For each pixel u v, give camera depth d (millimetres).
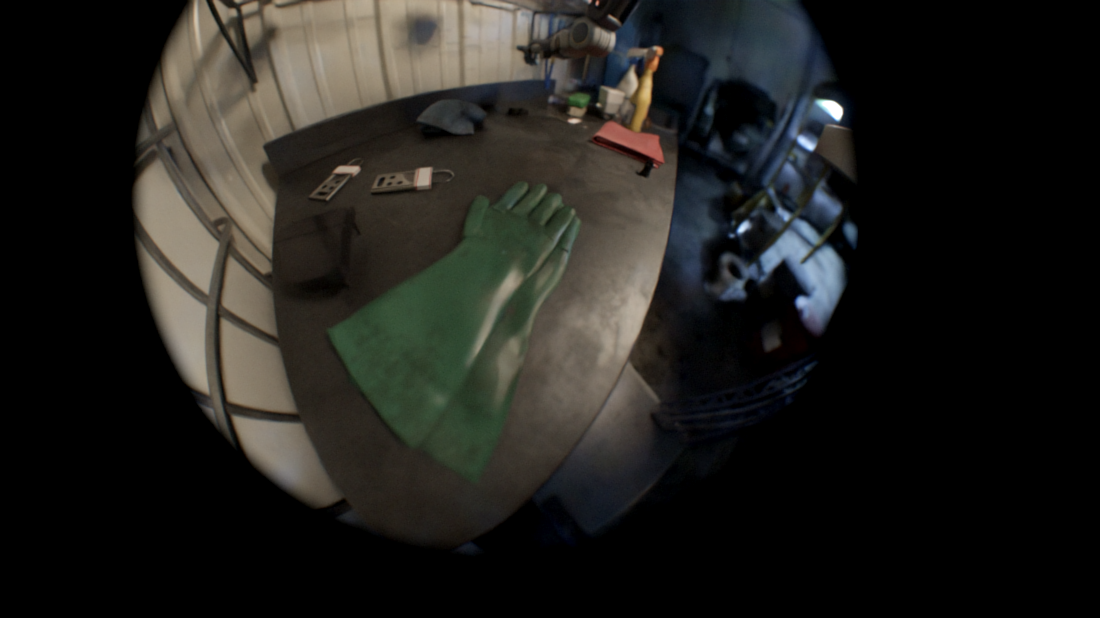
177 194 107
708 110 2268
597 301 162
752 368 418
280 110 295
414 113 488
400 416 80
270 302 283
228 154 232
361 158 353
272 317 262
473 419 90
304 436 120
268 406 108
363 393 92
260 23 176
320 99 353
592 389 105
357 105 428
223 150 221
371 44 373
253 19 160
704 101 2290
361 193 275
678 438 295
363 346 111
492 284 163
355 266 180
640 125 537
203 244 150
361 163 339
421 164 344
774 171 1797
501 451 75
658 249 206
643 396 471
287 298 137
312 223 160
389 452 66
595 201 277
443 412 91
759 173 2071
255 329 178
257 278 280
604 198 283
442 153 377
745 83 1660
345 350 106
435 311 142
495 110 627
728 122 1979
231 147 233
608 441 369
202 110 154
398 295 148
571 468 314
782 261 557
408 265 189
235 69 181
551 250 194
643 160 387
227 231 209
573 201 276
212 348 73
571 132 497
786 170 1591
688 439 259
